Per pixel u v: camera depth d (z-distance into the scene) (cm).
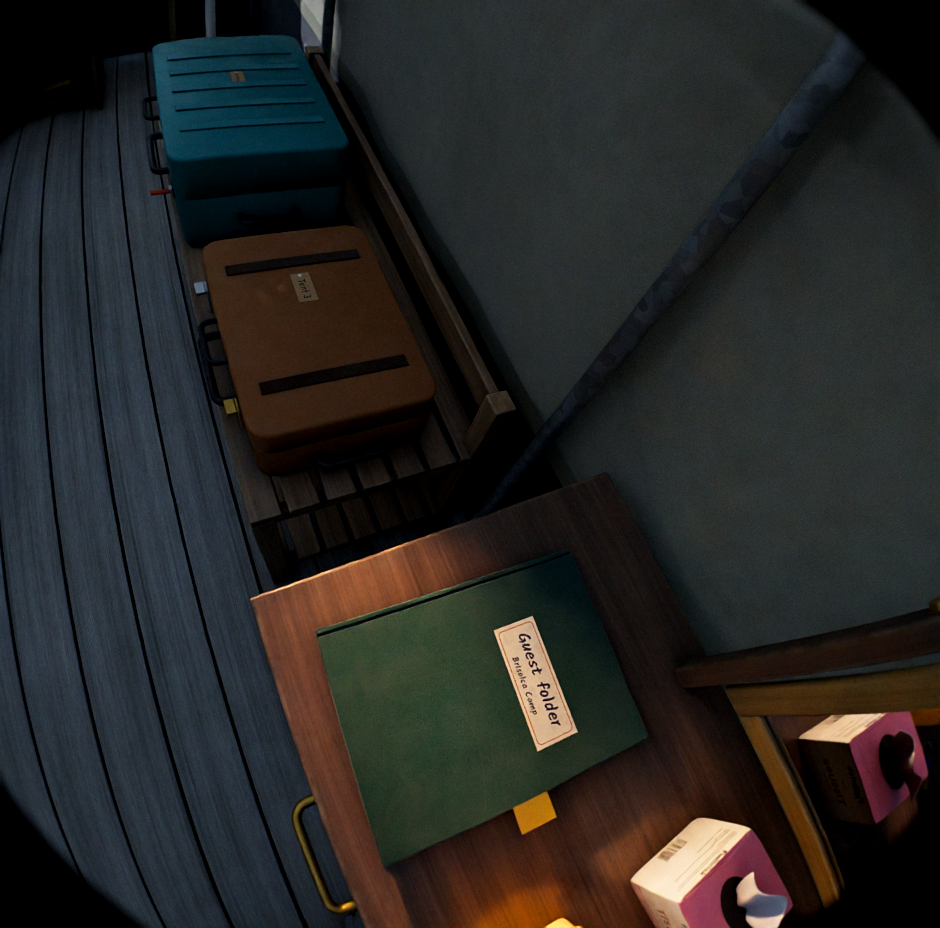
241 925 88.1
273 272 88.0
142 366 137.4
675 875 43.9
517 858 46.2
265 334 81.8
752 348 53.0
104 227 155.1
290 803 102.0
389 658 50.0
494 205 88.0
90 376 131.8
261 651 114.4
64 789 89.8
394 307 91.6
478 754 48.1
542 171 73.6
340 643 49.4
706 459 61.7
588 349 76.3
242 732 105.7
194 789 98.0
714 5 42.6
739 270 51.7
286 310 85.0
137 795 94.1
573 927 41.6
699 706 58.3
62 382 128.7
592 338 74.7
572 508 66.0
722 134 47.5
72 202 156.3
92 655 103.6
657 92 52.4
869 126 35.5
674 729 56.2
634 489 75.2
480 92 80.8
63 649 102.1
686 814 52.1
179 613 112.9
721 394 57.8
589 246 69.6
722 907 40.3
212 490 127.8
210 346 94.8
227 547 122.7
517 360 95.2
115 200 161.3
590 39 57.5
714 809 53.0
